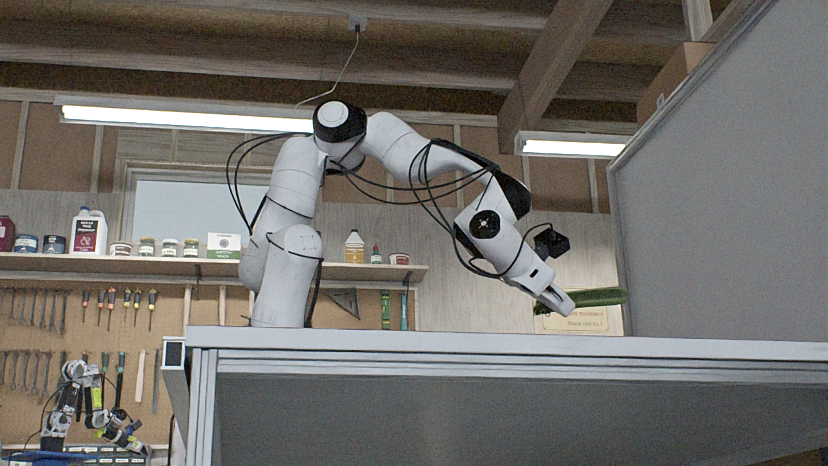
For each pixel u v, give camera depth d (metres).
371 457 2.247
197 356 1.183
